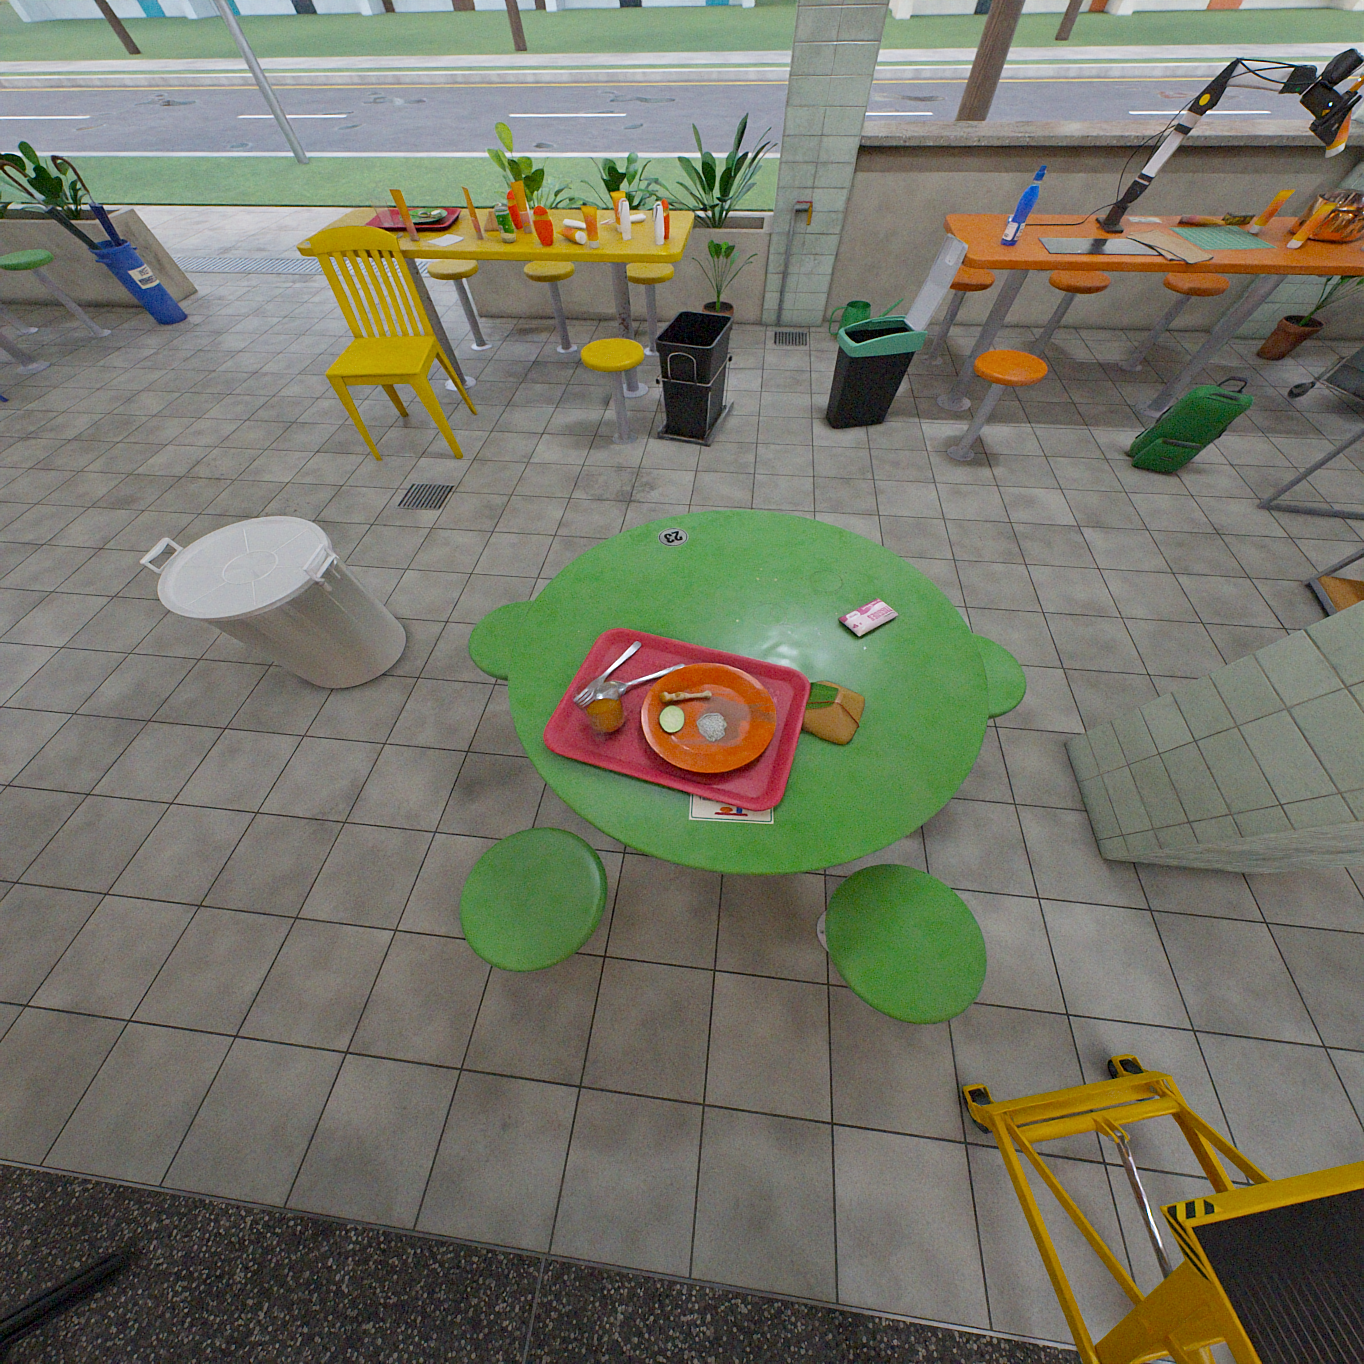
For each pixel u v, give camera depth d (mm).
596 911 917
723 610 935
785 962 1243
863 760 761
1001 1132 955
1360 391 2416
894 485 2301
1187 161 2464
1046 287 2987
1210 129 2390
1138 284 2927
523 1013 1193
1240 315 2181
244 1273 967
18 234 3262
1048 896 1316
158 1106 1109
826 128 2436
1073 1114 1075
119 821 1475
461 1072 1133
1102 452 2416
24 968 1265
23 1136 1085
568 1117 1086
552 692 840
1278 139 2325
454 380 2524
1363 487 2233
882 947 879
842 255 2952
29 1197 1031
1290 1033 1146
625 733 788
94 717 1678
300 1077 1133
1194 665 1716
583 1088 1113
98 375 3040
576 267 3094
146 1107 1108
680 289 3142
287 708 1684
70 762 1586
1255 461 2354
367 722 1648
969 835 1409
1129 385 2760
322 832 1446
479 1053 1152
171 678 1762
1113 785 1353
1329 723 892
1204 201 2585
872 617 894
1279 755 965
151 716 1676
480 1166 1045
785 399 2742
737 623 917
